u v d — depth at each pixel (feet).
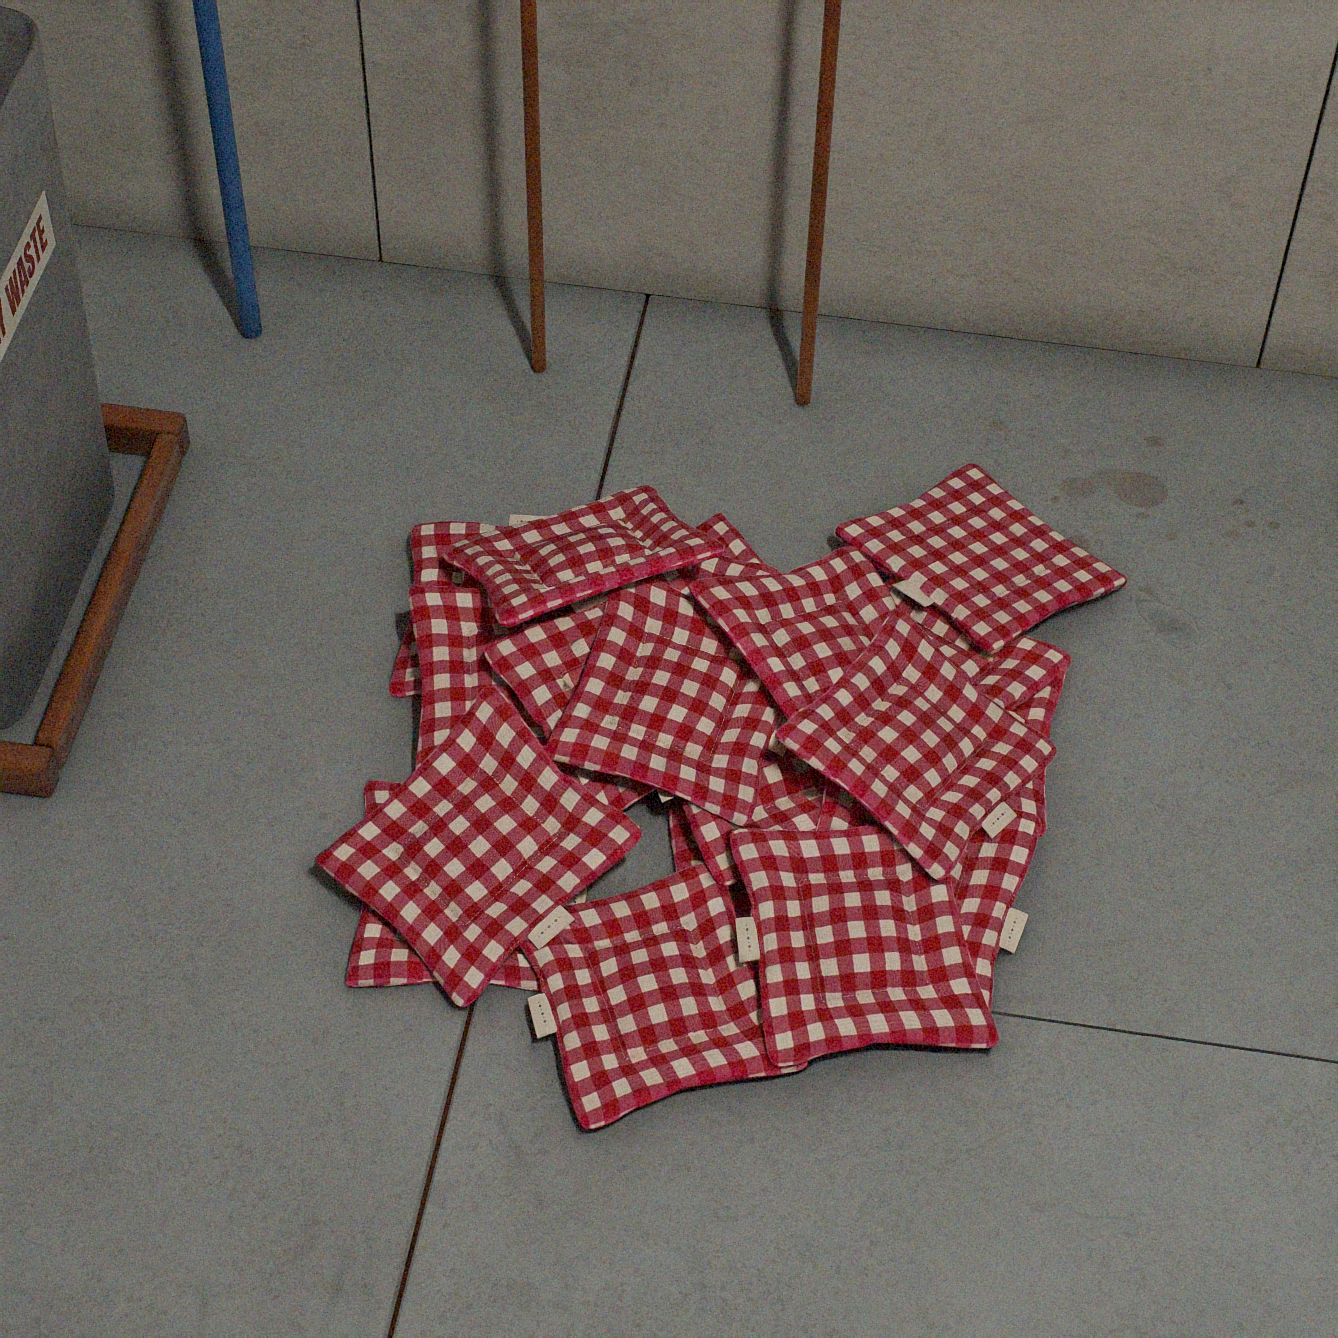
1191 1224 4.707
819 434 5.950
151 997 4.979
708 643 5.288
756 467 5.882
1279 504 5.831
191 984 4.999
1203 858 5.217
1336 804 5.307
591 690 5.177
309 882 5.151
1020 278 6.019
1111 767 5.359
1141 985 5.026
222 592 5.625
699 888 5.053
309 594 5.625
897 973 4.913
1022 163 5.772
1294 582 5.685
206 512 5.772
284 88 5.946
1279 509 5.822
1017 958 5.062
